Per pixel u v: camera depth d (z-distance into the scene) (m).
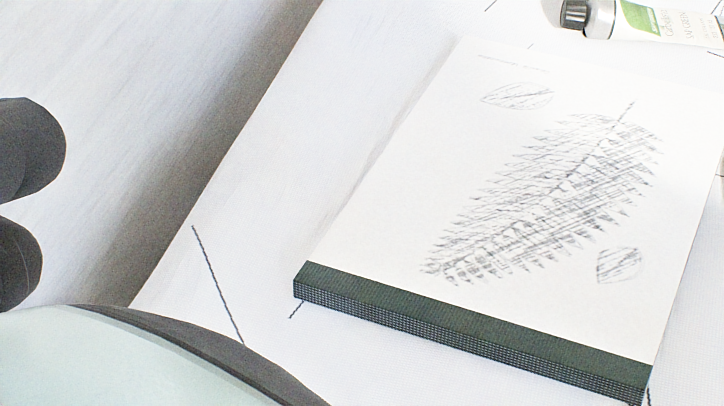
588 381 0.438
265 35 0.776
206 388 0.063
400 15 0.654
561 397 0.440
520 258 0.484
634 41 0.635
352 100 0.589
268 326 0.467
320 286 0.470
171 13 0.618
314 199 0.527
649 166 0.533
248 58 0.752
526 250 0.488
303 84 0.598
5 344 0.066
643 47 0.630
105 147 0.571
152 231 0.650
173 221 0.678
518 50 0.608
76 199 0.551
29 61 0.485
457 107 0.568
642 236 0.495
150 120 0.618
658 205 0.511
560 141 0.547
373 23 0.645
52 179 0.154
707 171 0.530
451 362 0.453
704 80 0.606
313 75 0.604
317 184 0.536
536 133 0.552
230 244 0.500
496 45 0.611
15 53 0.473
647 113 0.565
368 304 0.463
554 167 0.531
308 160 0.550
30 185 0.149
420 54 0.623
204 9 0.662
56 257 0.542
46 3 0.489
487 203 0.511
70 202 0.545
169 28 0.619
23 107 0.150
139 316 0.070
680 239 0.494
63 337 0.066
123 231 0.611
